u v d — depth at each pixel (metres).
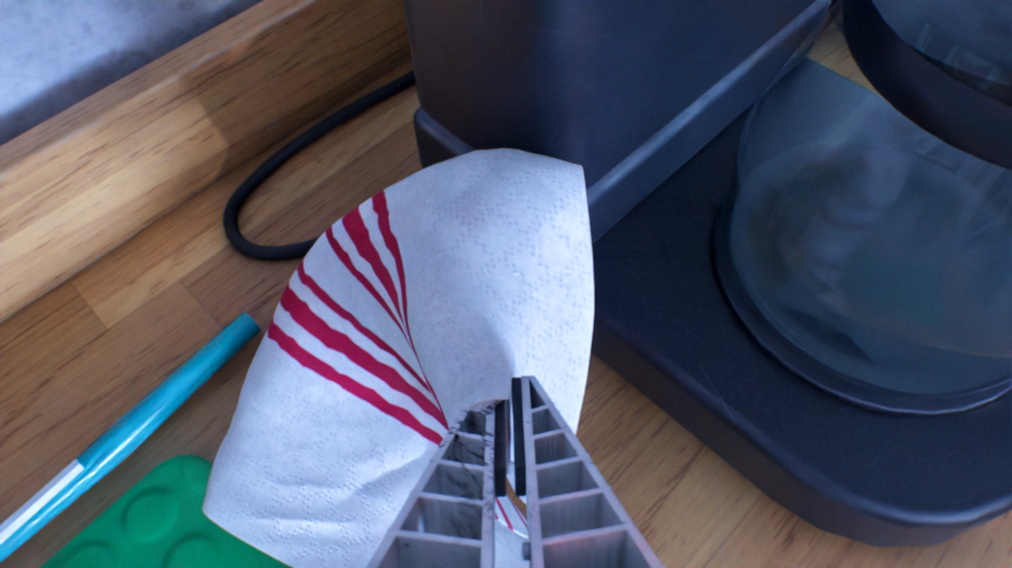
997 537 0.239
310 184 0.330
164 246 0.311
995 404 0.227
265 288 0.299
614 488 0.250
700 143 0.279
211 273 0.303
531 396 0.153
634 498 0.248
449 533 0.116
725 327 0.244
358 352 0.236
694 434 0.249
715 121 0.276
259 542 0.232
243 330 0.273
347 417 0.245
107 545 0.238
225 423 0.266
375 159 0.338
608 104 0.202
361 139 0.345
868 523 0.216
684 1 0.198
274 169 0.332
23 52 0.270
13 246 0.275
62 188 0.276
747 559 0.237
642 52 0.198
